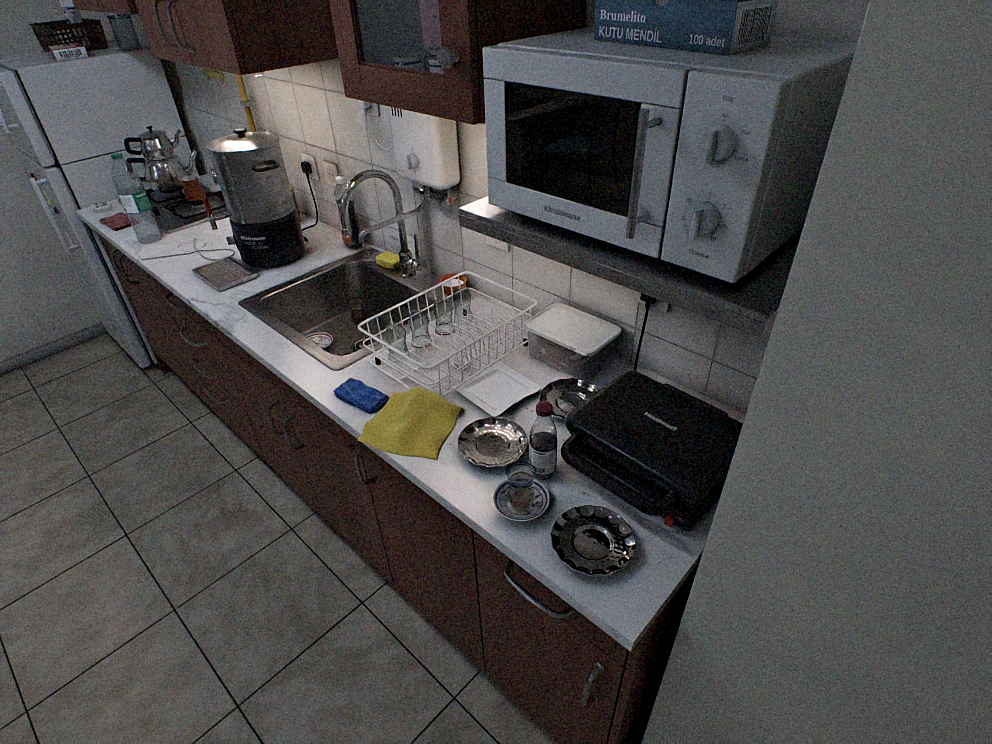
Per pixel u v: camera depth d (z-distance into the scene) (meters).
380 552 1.719
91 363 3.069
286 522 2.187
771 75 0.632
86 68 2.285
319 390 1.386
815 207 0.504
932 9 0.391
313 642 1.804
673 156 0.725
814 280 0.534
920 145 0.431
